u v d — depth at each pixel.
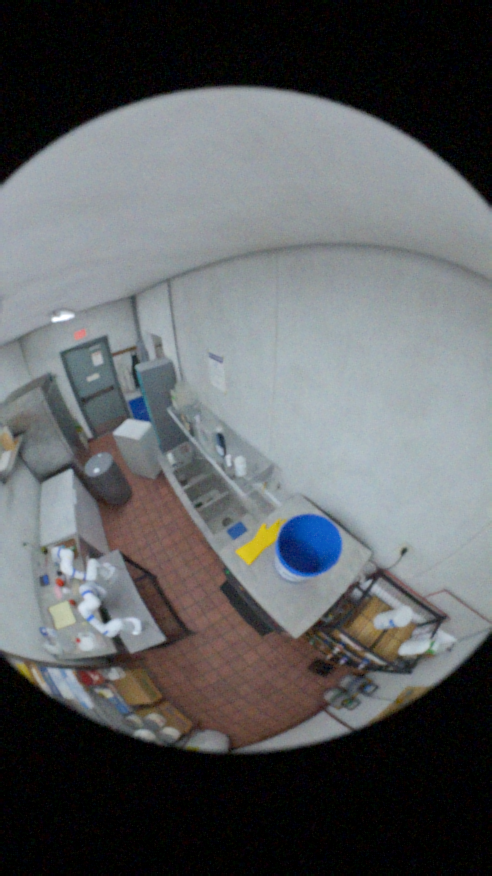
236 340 1.125
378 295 0.442
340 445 0.801
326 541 0.713
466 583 0.242
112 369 3.546
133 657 0.880
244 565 0.771
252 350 1.048
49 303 0.755
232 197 0.214
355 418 0.696
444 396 0.379
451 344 0.310
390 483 0.630
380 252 0.358
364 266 0.426
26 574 0.727
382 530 0.704
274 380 1.002
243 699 0.558
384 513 0.681
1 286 0.176
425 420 0.456
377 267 0.395
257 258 0.740
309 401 0.866
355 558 0.719
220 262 0.937
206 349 1.458
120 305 3.061
